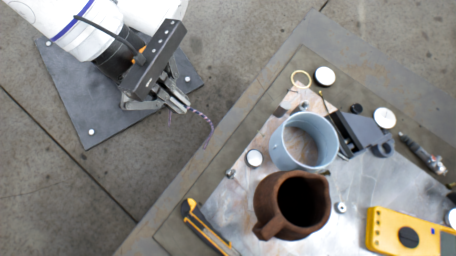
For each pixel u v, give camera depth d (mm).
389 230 859
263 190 838
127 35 607
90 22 546
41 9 552
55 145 1588
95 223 1455
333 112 982
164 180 1522
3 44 1801
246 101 1047
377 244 859
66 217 1465
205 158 980
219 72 1727
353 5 1877
